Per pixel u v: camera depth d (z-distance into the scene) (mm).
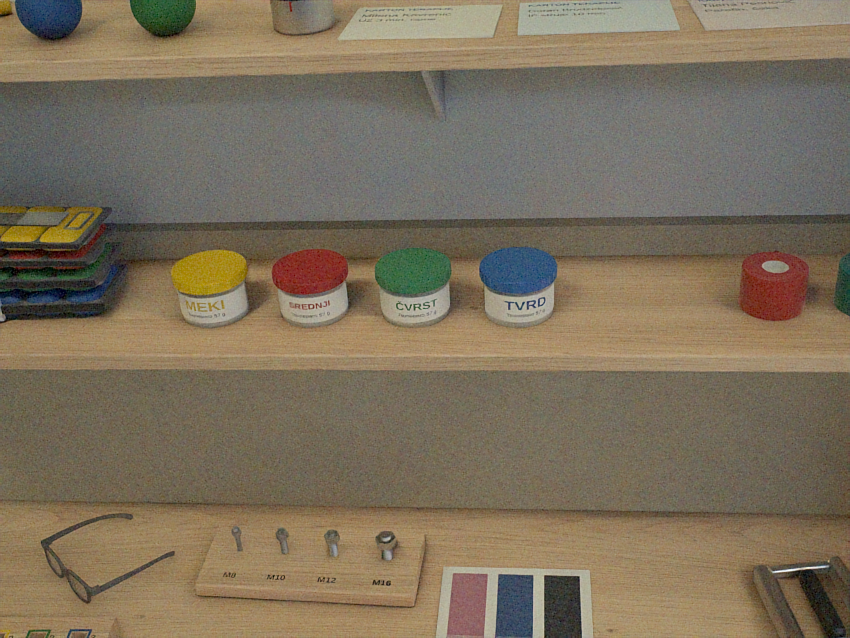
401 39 1022
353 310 1264
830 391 1418
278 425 1536
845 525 1503
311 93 1268
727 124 1240
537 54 985
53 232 1226
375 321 1239
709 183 1280
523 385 1459
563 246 1342
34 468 1625
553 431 1495
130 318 1279
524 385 1459
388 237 1359
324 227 1360
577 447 1506
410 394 1485
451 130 1276
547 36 1002
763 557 1460
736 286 1257
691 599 1403
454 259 1356
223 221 1370
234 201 1354
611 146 1268
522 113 1257
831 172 1259
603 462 1516
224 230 1376
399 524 1560
